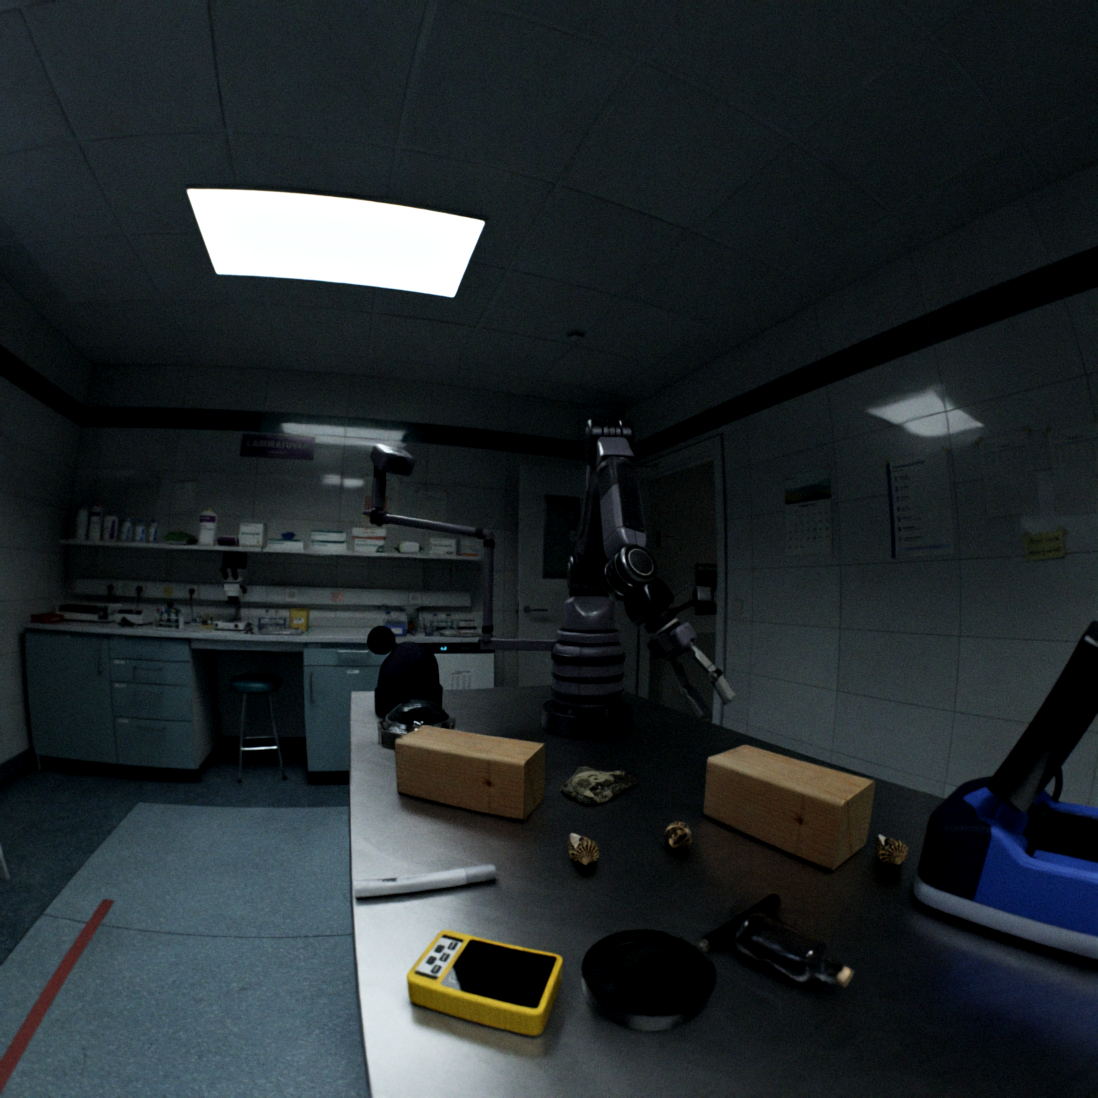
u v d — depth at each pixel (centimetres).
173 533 258.1
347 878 165.0
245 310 228.2
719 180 143.5
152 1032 67.8
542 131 127.9
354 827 55.3
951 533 153.2
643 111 116.8
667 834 52.0
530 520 350.2
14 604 189.9
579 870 48.0
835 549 208.9
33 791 164.9
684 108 113.5
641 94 110.1
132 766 216.7
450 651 282.2
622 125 123.5
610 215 169.7
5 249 125.0
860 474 195.6
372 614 324.4
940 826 33.0
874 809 54.8
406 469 110.2
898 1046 17.8
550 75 105.1
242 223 157.5
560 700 103.0
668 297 227.7
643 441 374.8
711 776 59.5
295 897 146.6
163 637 225.1
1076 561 105.6
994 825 28.5
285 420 309.3
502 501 361.7
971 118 82.8
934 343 155.2
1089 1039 9.6
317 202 153.2
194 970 96.5
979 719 135.3
